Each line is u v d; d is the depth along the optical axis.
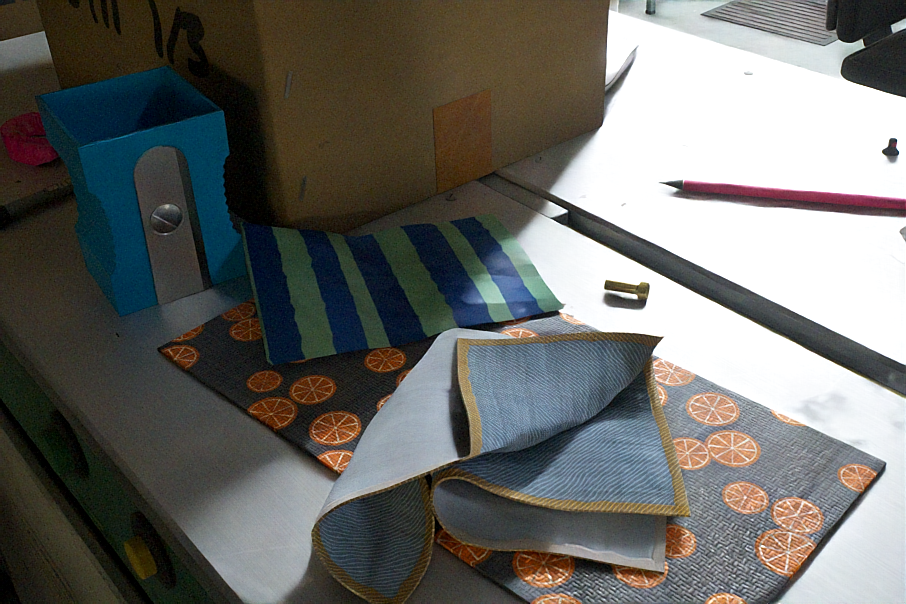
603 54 0.719
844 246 0.601
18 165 0.726
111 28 0.699
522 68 0.673
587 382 0.464
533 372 0.465
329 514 0.410
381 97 0.607
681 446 0.458
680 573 0.398
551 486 0.422
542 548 0.405
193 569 0.428
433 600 0.394
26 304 0.576
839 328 0.534
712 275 0.582
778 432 0.464
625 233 0.625
